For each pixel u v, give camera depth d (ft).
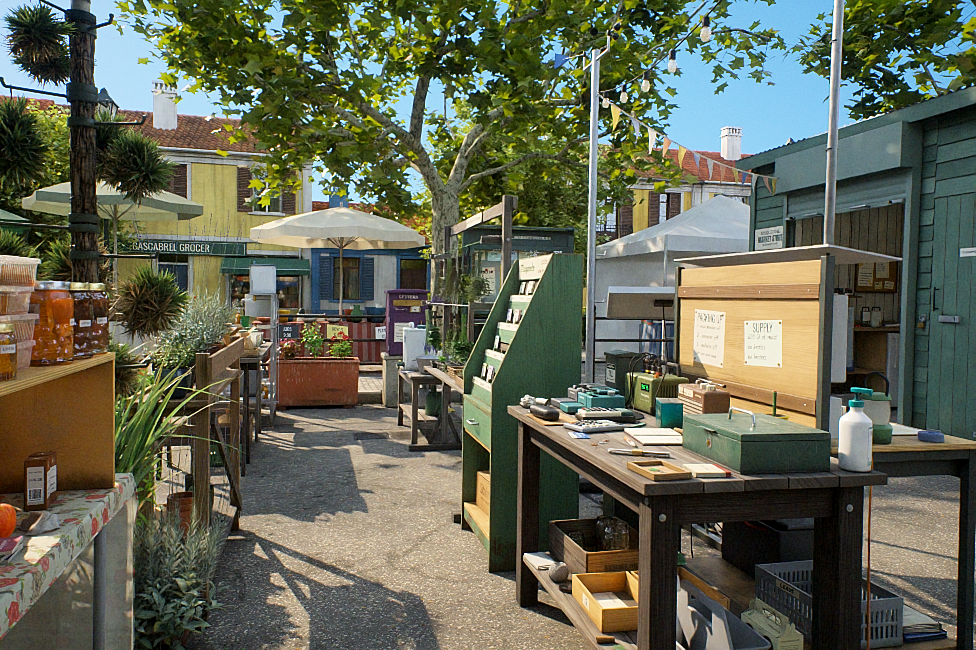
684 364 9.469
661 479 5.504
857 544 5.978
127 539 5.734
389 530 11.896
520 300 11.362
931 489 15.176
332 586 9.603
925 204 19.199
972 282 17.860
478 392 11.376
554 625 8.554
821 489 5.975
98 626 5.405
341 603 9.082
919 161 19.291
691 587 6.525
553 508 10.311
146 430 7.184
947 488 15.289
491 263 26.342
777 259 8.112
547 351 10.197
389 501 13.564
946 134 18.626
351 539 11.440
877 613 7.348
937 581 10.192
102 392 5.181
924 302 19.190
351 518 12.510
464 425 11.845
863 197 20.951
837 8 6.775
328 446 18.409
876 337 26.267
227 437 15.367
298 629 8.377
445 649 7.941
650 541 5.582
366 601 9.147
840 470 5.983
